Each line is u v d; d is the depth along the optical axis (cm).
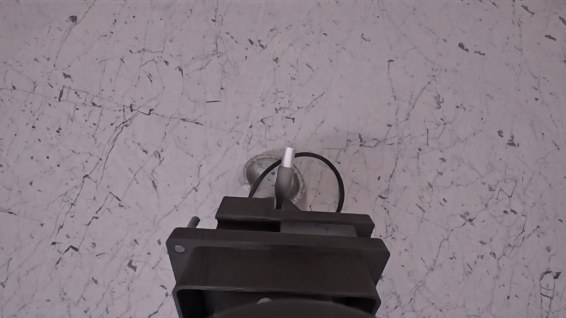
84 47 24.4
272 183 23.1
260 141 23.6
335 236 9.6
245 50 24.5
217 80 24.2
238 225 11.2
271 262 8.6
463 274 22.4
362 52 24.6
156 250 22.4
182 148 23.4
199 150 23.4
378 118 23.9
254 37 24.7
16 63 24.2
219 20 24.9
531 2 25.4
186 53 24.5
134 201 22.9
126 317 21.8
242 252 8.9
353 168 23.4
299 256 8.9
